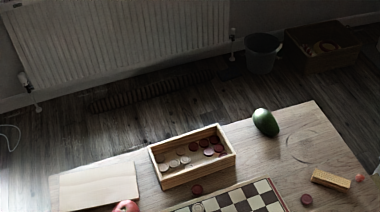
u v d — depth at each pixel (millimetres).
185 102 2100
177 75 2256
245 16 2229
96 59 1932
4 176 1781
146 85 2096
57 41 1759
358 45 2176
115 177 875
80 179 872
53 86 1948
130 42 1924
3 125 2010
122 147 1895
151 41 1976
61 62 1853
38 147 1903
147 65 2085
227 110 2054
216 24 2043
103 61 1959
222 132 922
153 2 1795
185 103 2095
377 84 2188
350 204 831
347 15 2520
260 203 828
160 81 2116
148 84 2207
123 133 1957
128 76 2246
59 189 854
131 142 1915
